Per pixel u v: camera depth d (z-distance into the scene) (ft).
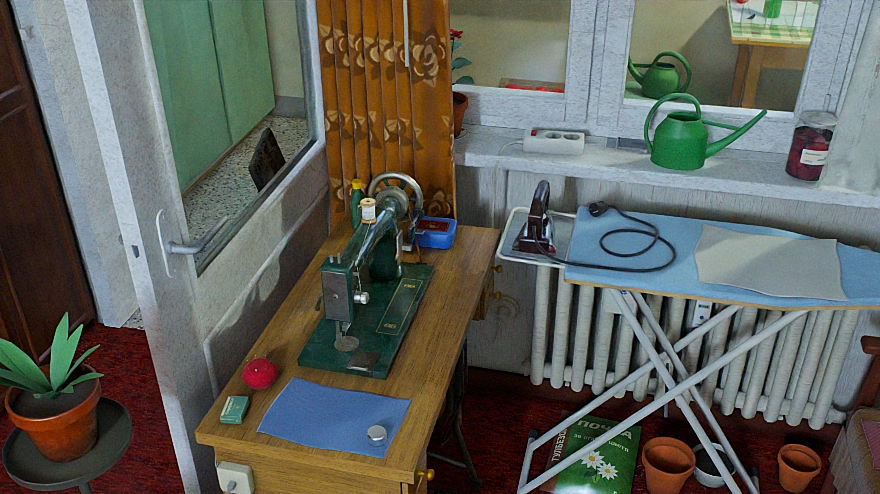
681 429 8.255
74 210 8.916
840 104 6.533
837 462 6.674
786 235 6.332
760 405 7.692
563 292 7.444
